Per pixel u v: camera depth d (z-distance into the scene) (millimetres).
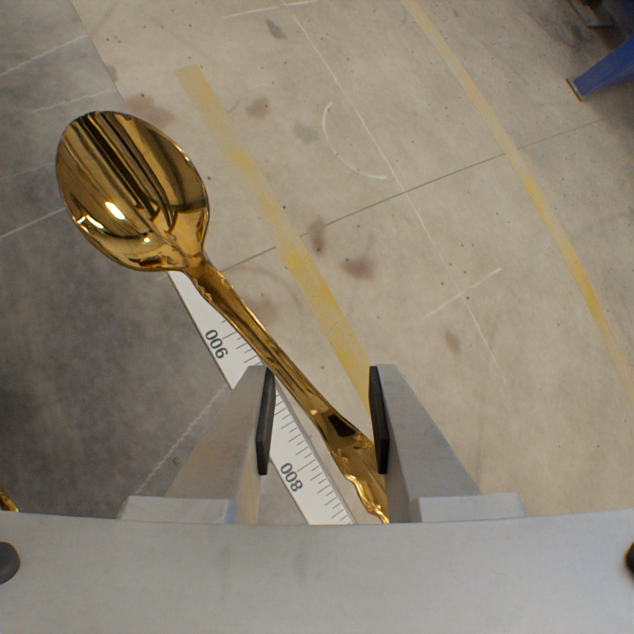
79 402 319
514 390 1586
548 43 2087
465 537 62
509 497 84
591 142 2028
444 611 53
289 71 1498
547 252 1760
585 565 56
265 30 1498
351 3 1659
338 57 1580
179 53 1374
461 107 1742
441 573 58
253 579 58
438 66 1747
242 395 130
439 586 56
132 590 56
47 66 345
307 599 55
